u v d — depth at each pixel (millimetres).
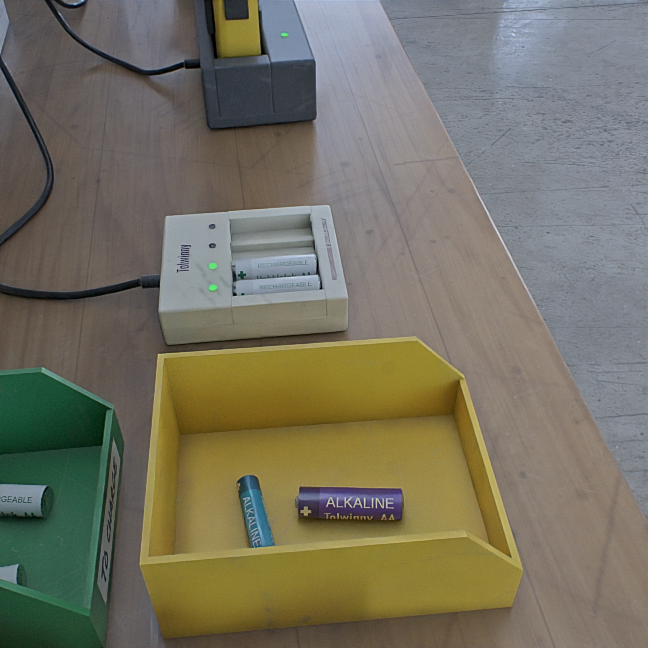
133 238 536
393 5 3144
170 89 695
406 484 384
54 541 362
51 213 558
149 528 302
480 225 544
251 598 315
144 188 580
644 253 1970
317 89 693
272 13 678
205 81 609
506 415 420
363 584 316
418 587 322
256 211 510
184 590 306
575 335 1756
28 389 369
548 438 408
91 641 321
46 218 553
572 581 350
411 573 313
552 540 365
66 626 311
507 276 504
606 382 1652
